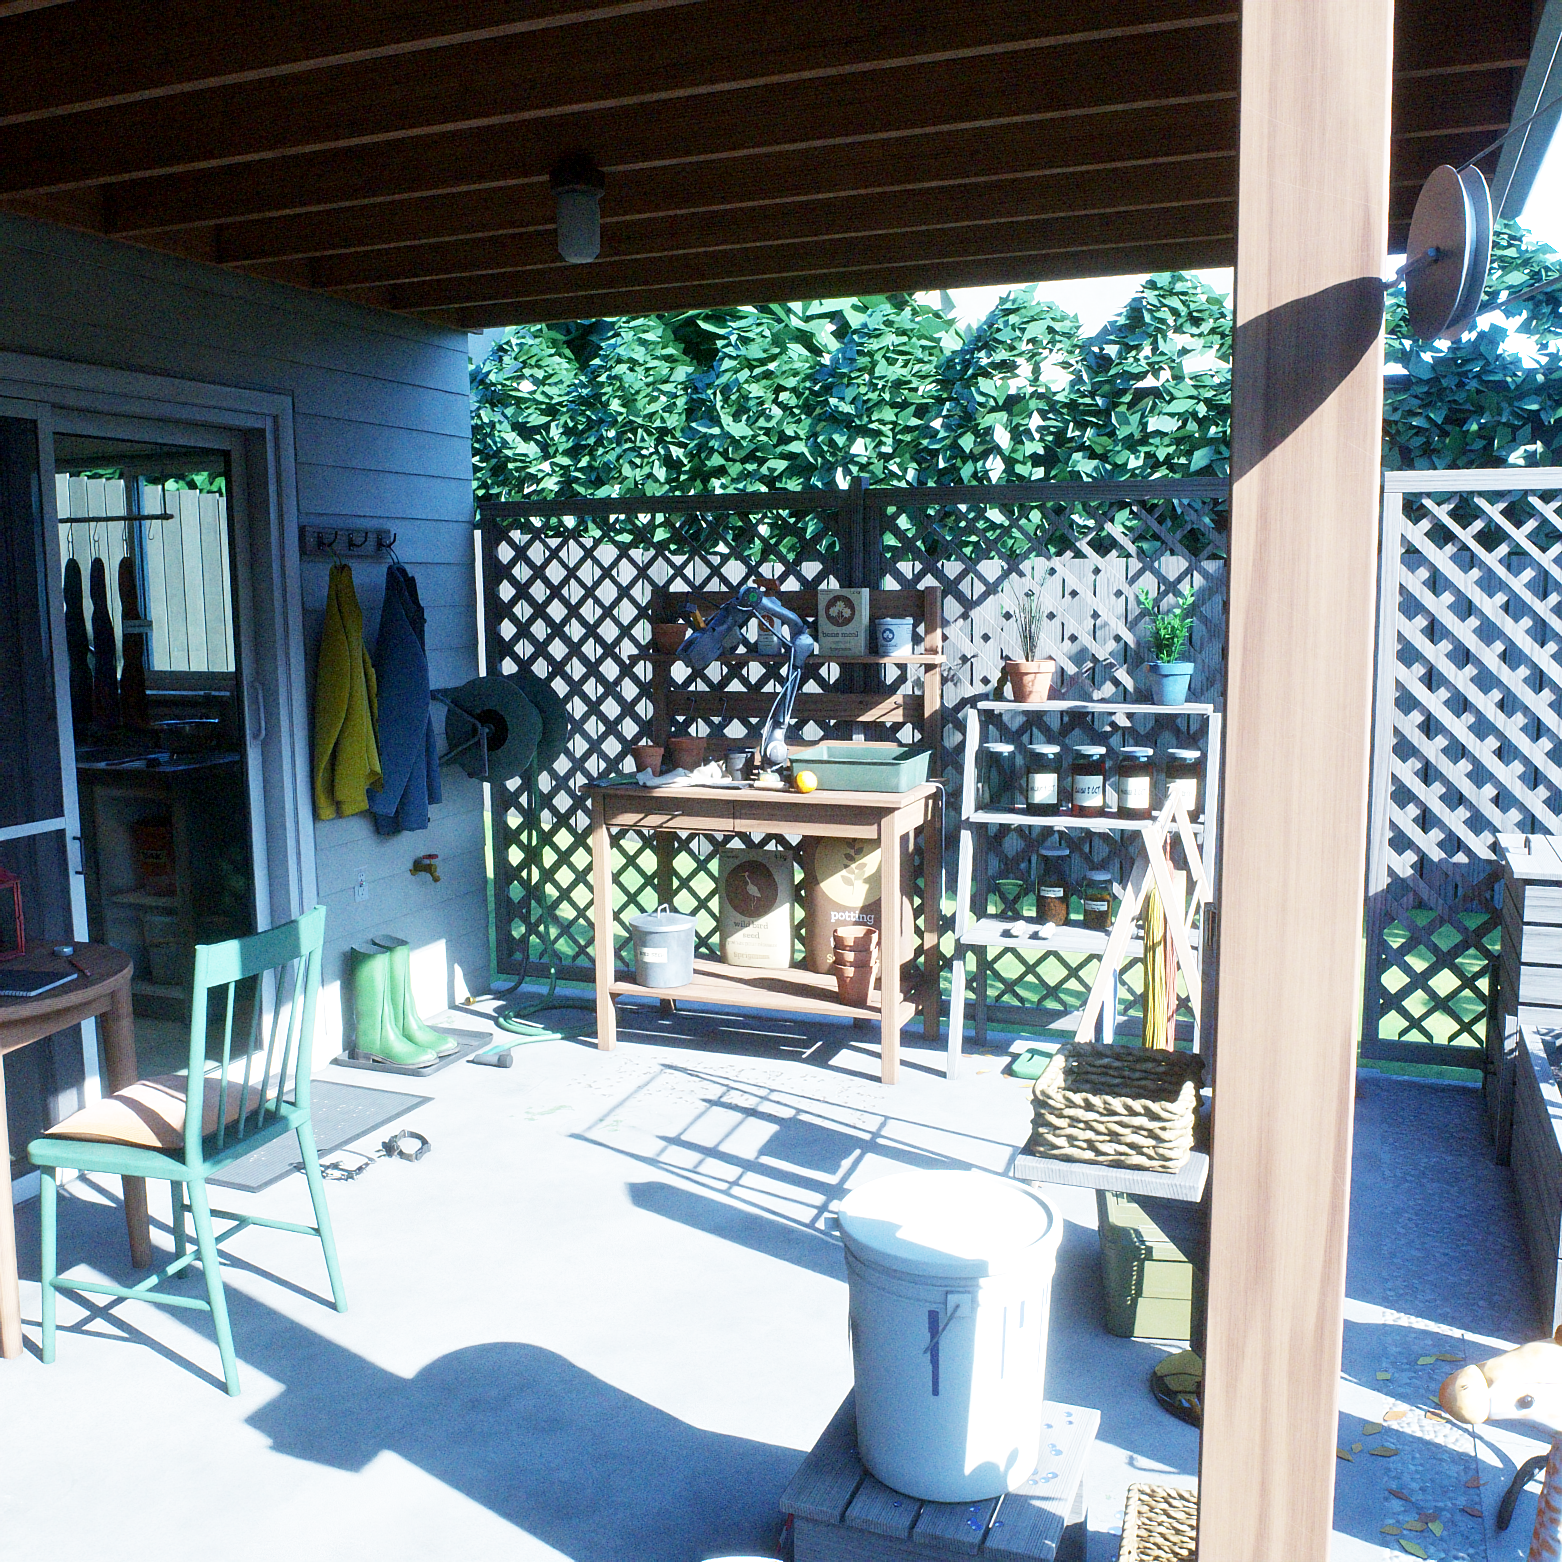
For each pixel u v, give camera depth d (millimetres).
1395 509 4302
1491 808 4319
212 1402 2785
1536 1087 3316
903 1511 2024
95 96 2709
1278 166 1410
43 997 2940
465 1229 3541
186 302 4077
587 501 5256
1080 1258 3354
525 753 5147
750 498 5030
